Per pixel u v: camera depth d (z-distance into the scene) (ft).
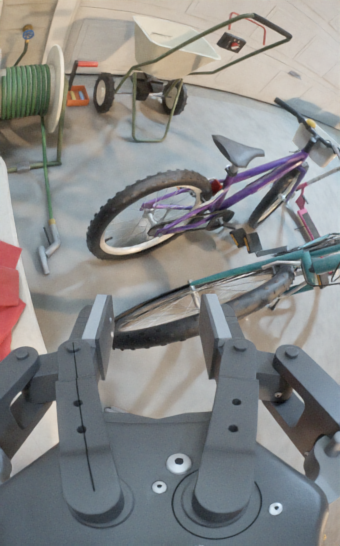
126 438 0.215
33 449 0.987
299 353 0.301
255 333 4.705
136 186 2.730
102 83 4.415
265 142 6.882
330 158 3.576
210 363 0.366
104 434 0.198
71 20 3.476
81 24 3.706
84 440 0.191
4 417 0.241
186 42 2.806
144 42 3.403
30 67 2.817
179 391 3.852
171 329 2.116
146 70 3.923
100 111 4.672
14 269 1.165
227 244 5.045
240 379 0.252
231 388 0.242
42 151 3.760
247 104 7.328
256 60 5.822
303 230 6.265
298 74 6.588
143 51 3.583
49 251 3.632
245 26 4.568
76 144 4.432
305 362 0.285
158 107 5.570
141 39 3.450
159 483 0.172
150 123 5.288
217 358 0.347
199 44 3.961
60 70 2.731
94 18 3.661
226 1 3.782
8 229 1.245
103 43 4.350
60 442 0.187
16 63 3.411
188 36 4.022
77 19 3.555
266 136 7.039
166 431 0.222
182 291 4.044
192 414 0.243
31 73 2.794
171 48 3.274
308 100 8.091
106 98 4.340
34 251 3.643
